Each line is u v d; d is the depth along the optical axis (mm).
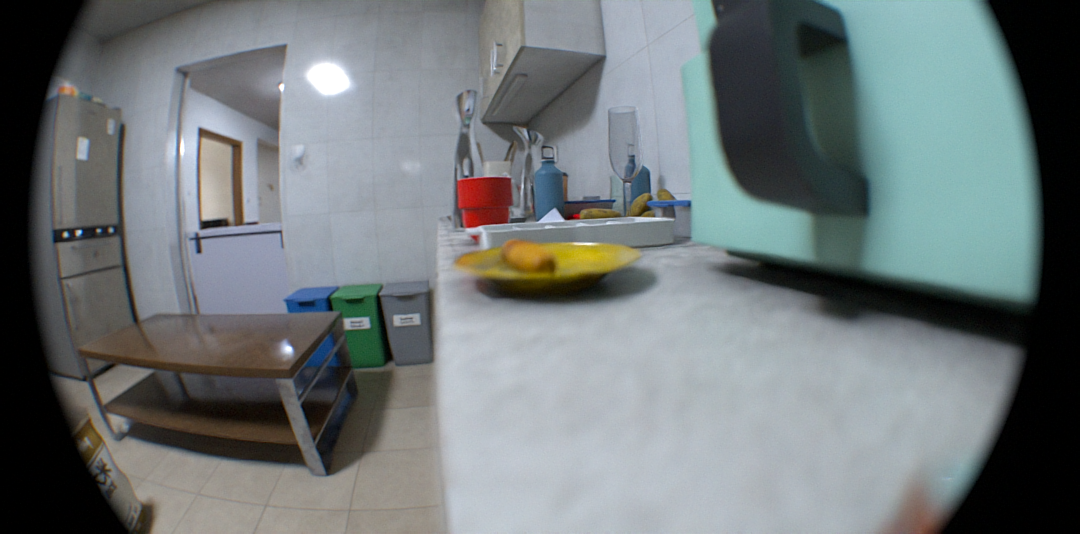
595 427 77
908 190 82
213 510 499
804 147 87
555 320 162
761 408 72
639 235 379
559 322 159
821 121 121
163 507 397
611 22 1026
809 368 85
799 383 78
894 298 120
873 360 76
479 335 145
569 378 104
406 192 1960
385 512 714
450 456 67
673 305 170
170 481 510
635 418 79
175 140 1494
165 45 1284
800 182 90
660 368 105
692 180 231
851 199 97
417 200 1983
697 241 229
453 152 2025
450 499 54
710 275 228
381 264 1943
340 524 631
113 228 1139
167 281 1459
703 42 204
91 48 880
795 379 81
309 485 754
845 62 101
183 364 660
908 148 80
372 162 1885
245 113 3793
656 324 146
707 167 212
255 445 869
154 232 1407
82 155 810
